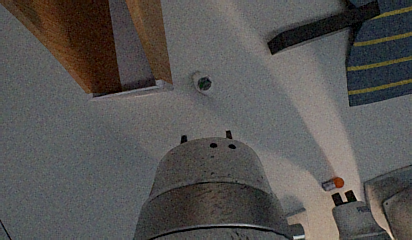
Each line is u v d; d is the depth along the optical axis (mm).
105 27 269
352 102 352
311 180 369
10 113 309
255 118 343
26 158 322
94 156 331
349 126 360
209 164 105
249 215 66
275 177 362
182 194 74
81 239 352
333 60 339
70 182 335
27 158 322
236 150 119
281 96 341
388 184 373
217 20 315
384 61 345
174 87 326
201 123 338
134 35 303
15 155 320
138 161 339
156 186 107
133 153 336
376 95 354
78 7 202
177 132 337
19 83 303
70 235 349
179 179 99
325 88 345
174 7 307
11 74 301
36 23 142
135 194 347
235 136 345
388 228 389
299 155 360
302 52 333
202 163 106
